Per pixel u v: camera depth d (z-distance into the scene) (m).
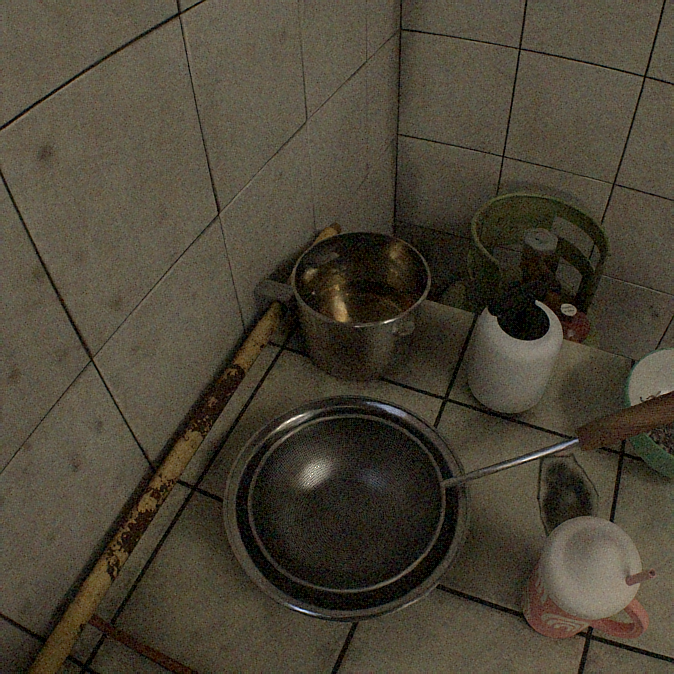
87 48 0.346
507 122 0.944
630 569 0.389
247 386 0.654
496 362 0.558
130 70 0.391
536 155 0.964
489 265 0.816
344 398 0.549
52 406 0.417
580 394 0.632
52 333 0.398
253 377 0.662
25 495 0.408
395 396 0.639
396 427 0.523
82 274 0.411
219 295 0.615
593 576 0.380
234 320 0.663
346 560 0.490
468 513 0.467
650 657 0.440
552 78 0.855
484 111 0.947
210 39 0.465
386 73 0.901
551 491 0.555
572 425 0.605
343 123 0.796
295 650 0.465
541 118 0.912
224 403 0.594
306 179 0.737
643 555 0.504
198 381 0.623
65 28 0.323
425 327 0.705
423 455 0.540
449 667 0.450
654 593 0.478
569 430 0.601
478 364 0.588
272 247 0.702
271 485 0.547
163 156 0.460
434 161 1.059
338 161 0.820
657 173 0.887
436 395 0.638
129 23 0.373
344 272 0.712
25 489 0.407
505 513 0.543
